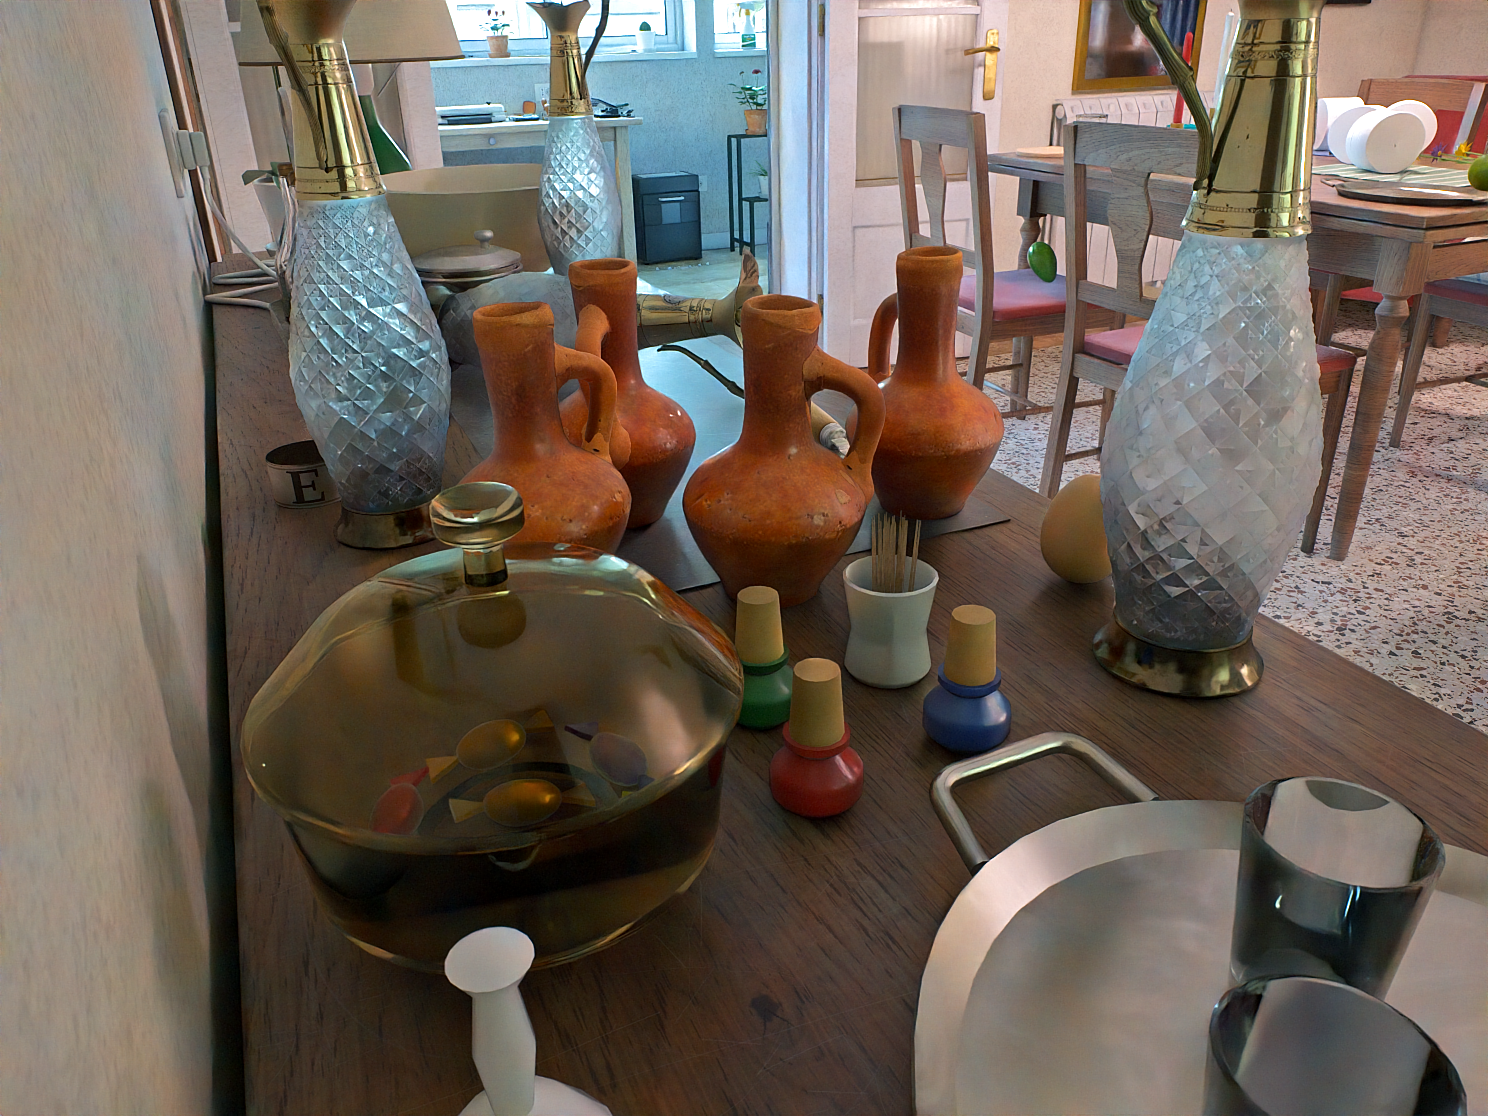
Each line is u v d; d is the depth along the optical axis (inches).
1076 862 14.36
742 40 233.94
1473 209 83.81
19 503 9.23
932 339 23.48
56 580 9.97
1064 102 155.05
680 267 228.24
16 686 8.04
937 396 23.64
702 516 20.28
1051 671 19.06
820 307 154.12
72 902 8.30
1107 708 18.00
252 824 15.87
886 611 18.01
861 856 14.94
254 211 116.39
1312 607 91.17
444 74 212.34
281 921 14.10
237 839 15.63
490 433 30.99
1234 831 14.70
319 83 20.98
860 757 16.96
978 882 13.66
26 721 8.10
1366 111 107.19
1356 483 95.27
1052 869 14.21
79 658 10.23
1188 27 160.35
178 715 15.62
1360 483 95.22
